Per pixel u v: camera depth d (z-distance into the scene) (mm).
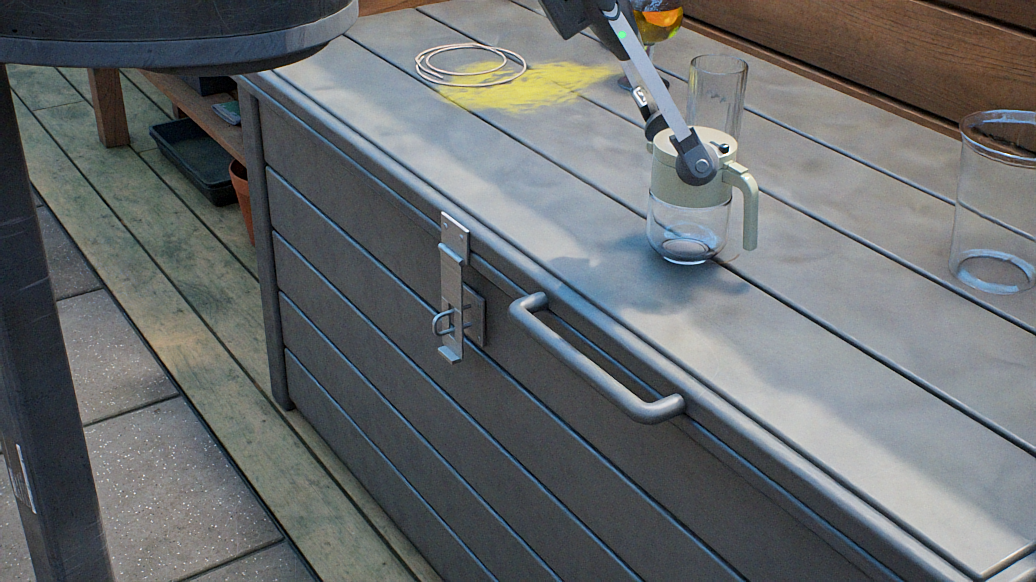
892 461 899
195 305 2289
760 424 945
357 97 1527
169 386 2059
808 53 1716
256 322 2239
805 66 1735
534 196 1284
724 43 1858
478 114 1487
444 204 1279
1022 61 1432
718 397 978
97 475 1851
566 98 1532
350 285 1612
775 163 1366
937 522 841
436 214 1286
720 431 965
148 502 1798
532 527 1350
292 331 1870
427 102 1515
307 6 505
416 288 1435
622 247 1187
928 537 828
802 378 993
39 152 2894
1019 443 925
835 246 1194
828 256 1176
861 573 902
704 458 1032
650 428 1090
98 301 2299
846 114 1497
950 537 827
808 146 1409
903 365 1011
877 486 874
